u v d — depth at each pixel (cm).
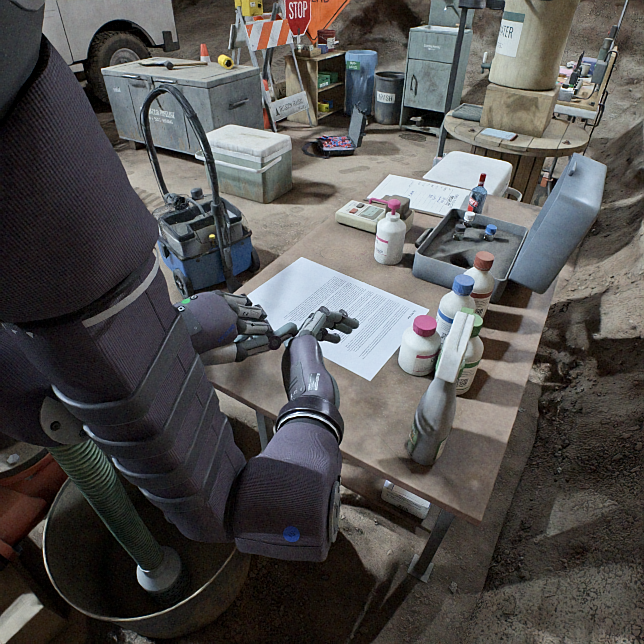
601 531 101.1
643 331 147.1
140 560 92.8
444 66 365.0
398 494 101.4
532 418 158.8
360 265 99.2
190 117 164.8
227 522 31.6
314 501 30.2
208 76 303.0
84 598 93.9
